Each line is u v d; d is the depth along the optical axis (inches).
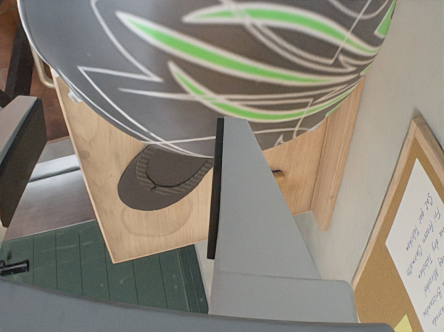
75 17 7.41
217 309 2.64
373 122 21.62
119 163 23.18
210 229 3.66
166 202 25.98
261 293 2.74
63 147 68.87
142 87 8.02
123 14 7.07
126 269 60.91
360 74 10.21
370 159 22.63
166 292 58.78
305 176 28.50
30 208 67.21
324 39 8.05
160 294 58.59
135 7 6.97
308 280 2.85
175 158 23.79
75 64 8.26
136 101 8.37
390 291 21.14
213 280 2.84
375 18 8.88
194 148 9.87
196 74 7.71
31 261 61.33
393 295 20.84
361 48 9.11
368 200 23.60
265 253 3.16
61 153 69.55
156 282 59.70
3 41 53.41
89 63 8.00
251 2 7.04
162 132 9.18
